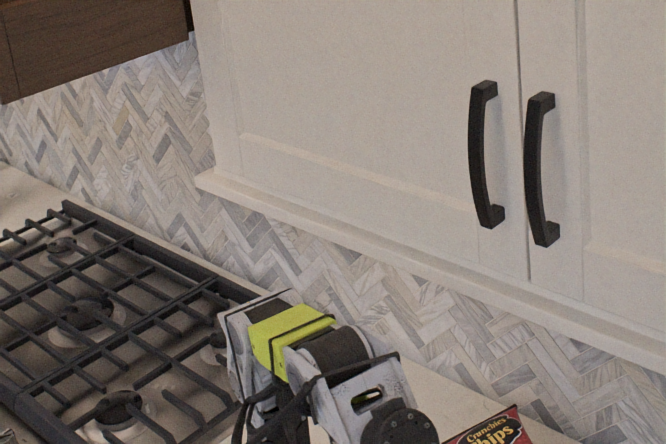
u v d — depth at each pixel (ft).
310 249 5.393
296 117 3.448
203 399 4.864
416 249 3.230
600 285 2.639
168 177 6.311
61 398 4.759
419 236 3.119
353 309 5.270
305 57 3.309
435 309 4.773
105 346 5.163
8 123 7.982
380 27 2.998
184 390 4.950
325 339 2.758
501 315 4.449
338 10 3.115
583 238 2.642
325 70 3.253
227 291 5.674
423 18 2.855
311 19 3.225
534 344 4.350
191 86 5.775
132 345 5.392
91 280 5.864
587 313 2.774
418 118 2.998
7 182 7.896
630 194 2.512
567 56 2.488
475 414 4.589
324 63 3.245
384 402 2.638
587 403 4.226
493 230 2.869
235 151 3.748
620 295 2.600
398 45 2.965
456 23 2.767
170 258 6.066
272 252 5.683
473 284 2.998
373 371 2.663
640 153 2.452
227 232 5.982
